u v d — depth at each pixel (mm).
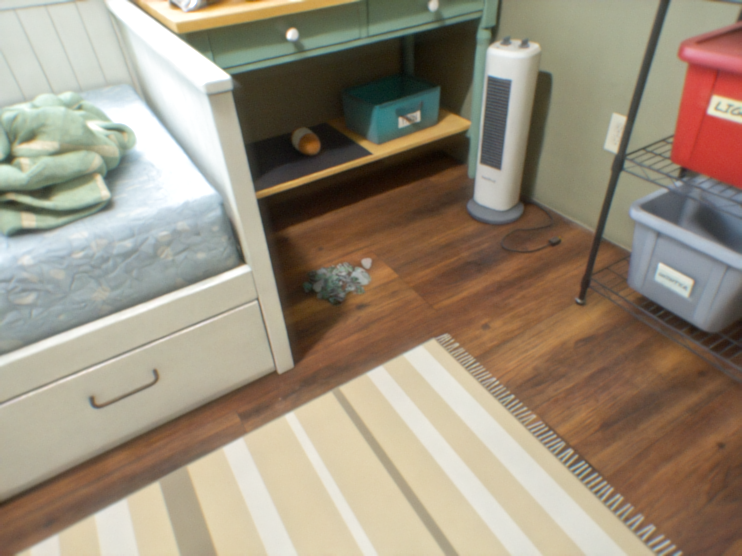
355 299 1557
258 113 2036
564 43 1592
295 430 1196
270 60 1424
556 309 1470
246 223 1052
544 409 1208
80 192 995
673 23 1308
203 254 1080
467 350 1367
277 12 1332
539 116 1777
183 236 1035
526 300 1508
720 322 1204
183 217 1015
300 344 1422
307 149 1804
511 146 1668
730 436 1131
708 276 1164
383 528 1009
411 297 1549
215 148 1048
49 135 977
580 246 1698
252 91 1979
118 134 1104
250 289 1150
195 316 1110
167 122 1472
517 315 1460
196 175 1107
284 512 1046
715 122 1039
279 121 2099
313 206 2010
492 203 1819
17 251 912
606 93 1531
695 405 1196
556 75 1658
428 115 1964
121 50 1625
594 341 1366
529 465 1094
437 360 1338
